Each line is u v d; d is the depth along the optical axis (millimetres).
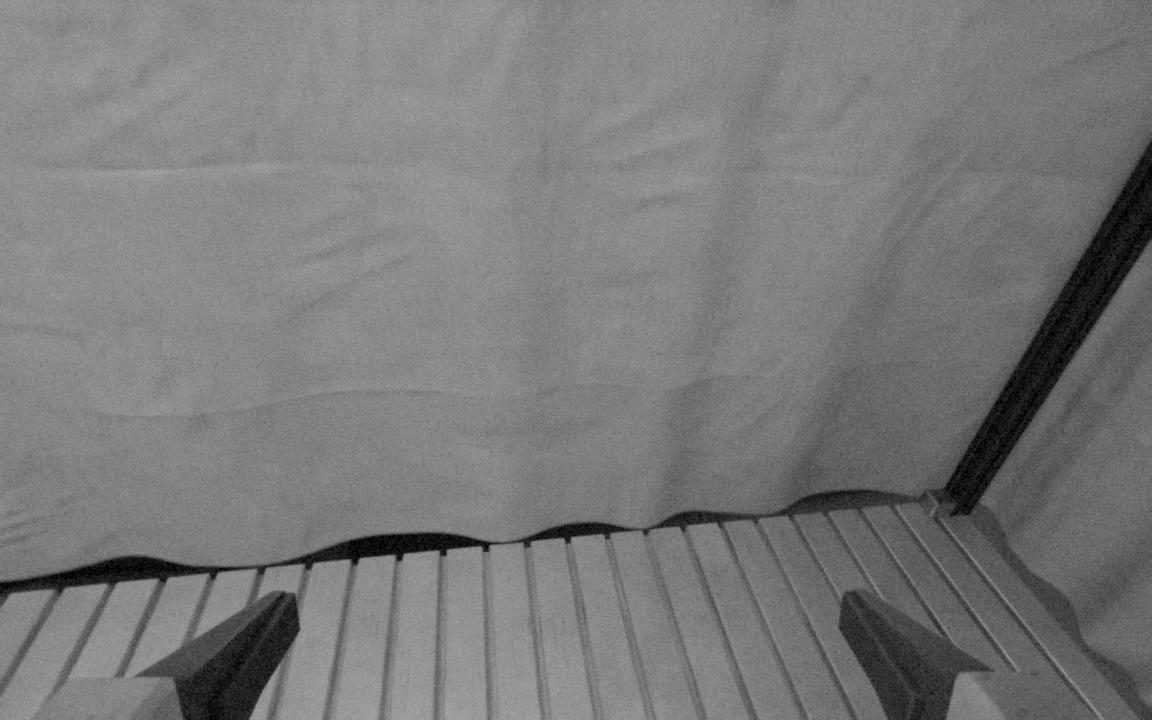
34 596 614
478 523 691
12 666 562
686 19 423
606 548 711
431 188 466
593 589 665
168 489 583
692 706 570
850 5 441
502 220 479
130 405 522
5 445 542
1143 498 609
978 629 658
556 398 612
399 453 632
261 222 465
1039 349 655
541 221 492
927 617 665
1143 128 535
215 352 507
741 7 421
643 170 485
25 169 403
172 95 399
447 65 414
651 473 682
